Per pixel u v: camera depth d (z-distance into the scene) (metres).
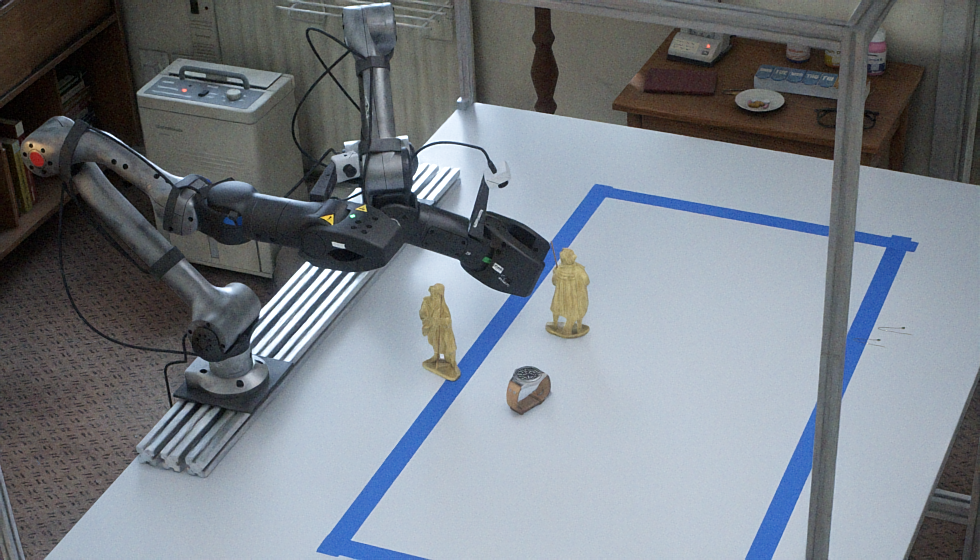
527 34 4.523
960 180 4.361
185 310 4.715
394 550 2.601
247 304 2.794
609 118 4.580
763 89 4.049
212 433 2.769
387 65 2.773
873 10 1.631
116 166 2.663
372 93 2.760
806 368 2.892
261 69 4.780
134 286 4.811
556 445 2.767
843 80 1.632
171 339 4.619
